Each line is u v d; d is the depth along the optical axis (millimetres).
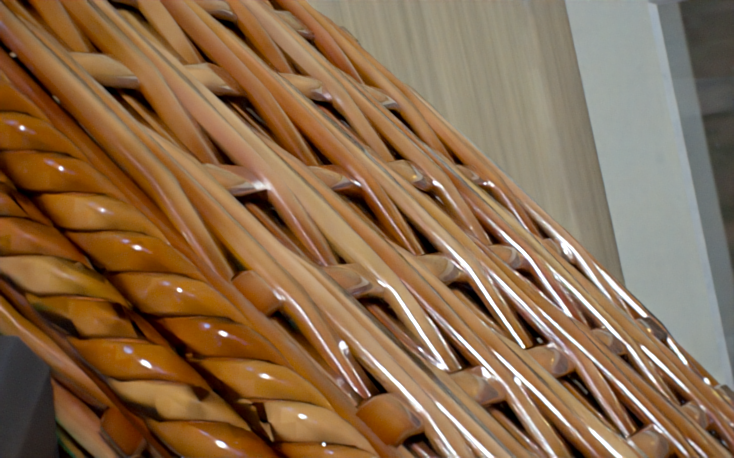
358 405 136
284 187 161
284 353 136
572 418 165
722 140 456
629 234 468
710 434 203
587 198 434
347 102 200
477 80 430
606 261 439
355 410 136
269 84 183
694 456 184
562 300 201
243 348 134
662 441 179
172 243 138
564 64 431
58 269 136
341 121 199
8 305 139
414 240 180
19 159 138
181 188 142
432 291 166
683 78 455
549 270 203
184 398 134
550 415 165
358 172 181
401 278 165
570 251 222
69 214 137
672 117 457
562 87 429
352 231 163
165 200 140
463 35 428
